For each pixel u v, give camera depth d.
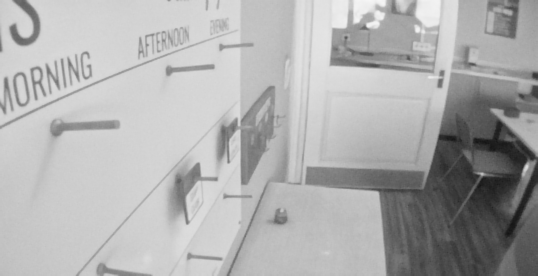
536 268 0.579
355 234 0.926
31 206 0.185
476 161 2.286
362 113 2.527
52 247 0.204
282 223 0.976
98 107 0.247
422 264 1.931
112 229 0.278
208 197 0.527
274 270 0.798
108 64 0.251
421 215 2.421
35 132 0.186
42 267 0.192
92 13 0.219
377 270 0.789
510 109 2.401
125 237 0.300
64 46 0.199
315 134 2.625
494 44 3.552
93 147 0.246
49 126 0.198
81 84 0.223
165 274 0.390
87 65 0.226
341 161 2.708
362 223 0.973
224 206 0.620
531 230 0.659
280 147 1.427
